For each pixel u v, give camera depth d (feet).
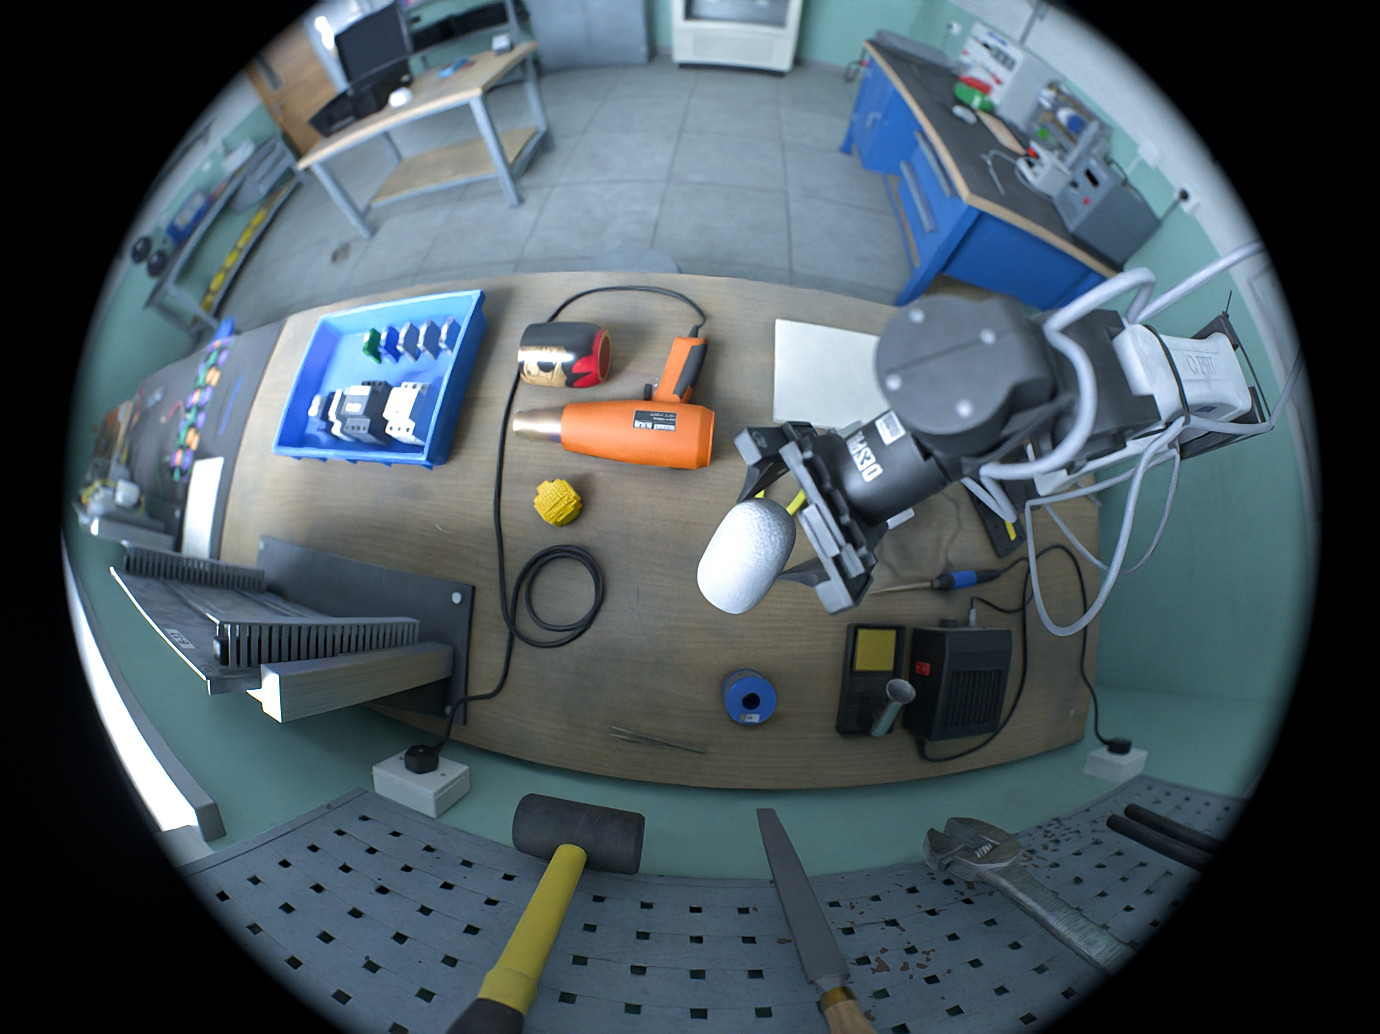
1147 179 1.448
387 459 1.594
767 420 1.849
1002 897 0.568
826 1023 0.315
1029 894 0.435
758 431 0.790
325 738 1.174
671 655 1.648
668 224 5.283
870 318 1.979
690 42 5.761
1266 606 0.837
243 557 1.681
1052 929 0.295
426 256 5.260
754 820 1.357
